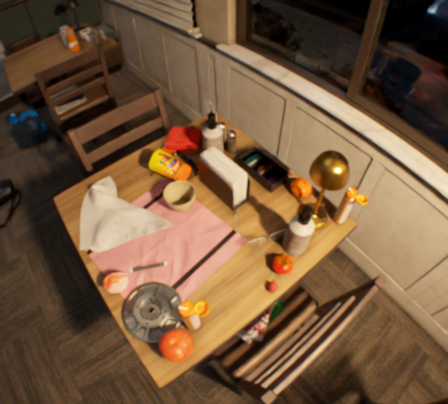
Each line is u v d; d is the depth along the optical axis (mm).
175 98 2433
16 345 1353
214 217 945
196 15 1597
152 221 926
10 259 1678
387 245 1344
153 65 2457
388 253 1363
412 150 1022
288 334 985
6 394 1190
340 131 1234
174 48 2011
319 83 1257
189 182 1036
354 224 914
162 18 1787
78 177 2082
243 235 904
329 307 947
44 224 1838
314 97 1221
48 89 1531
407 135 1030
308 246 874
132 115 1200
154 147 1149
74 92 1671
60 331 1418
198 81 2003
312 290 1540
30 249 1723
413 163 980
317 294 1525
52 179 2081
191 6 1513
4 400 1170
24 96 2868
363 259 1538
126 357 1349
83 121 1869
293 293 1068
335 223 919
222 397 1233
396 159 1060
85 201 997
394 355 1289
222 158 925
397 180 1115
